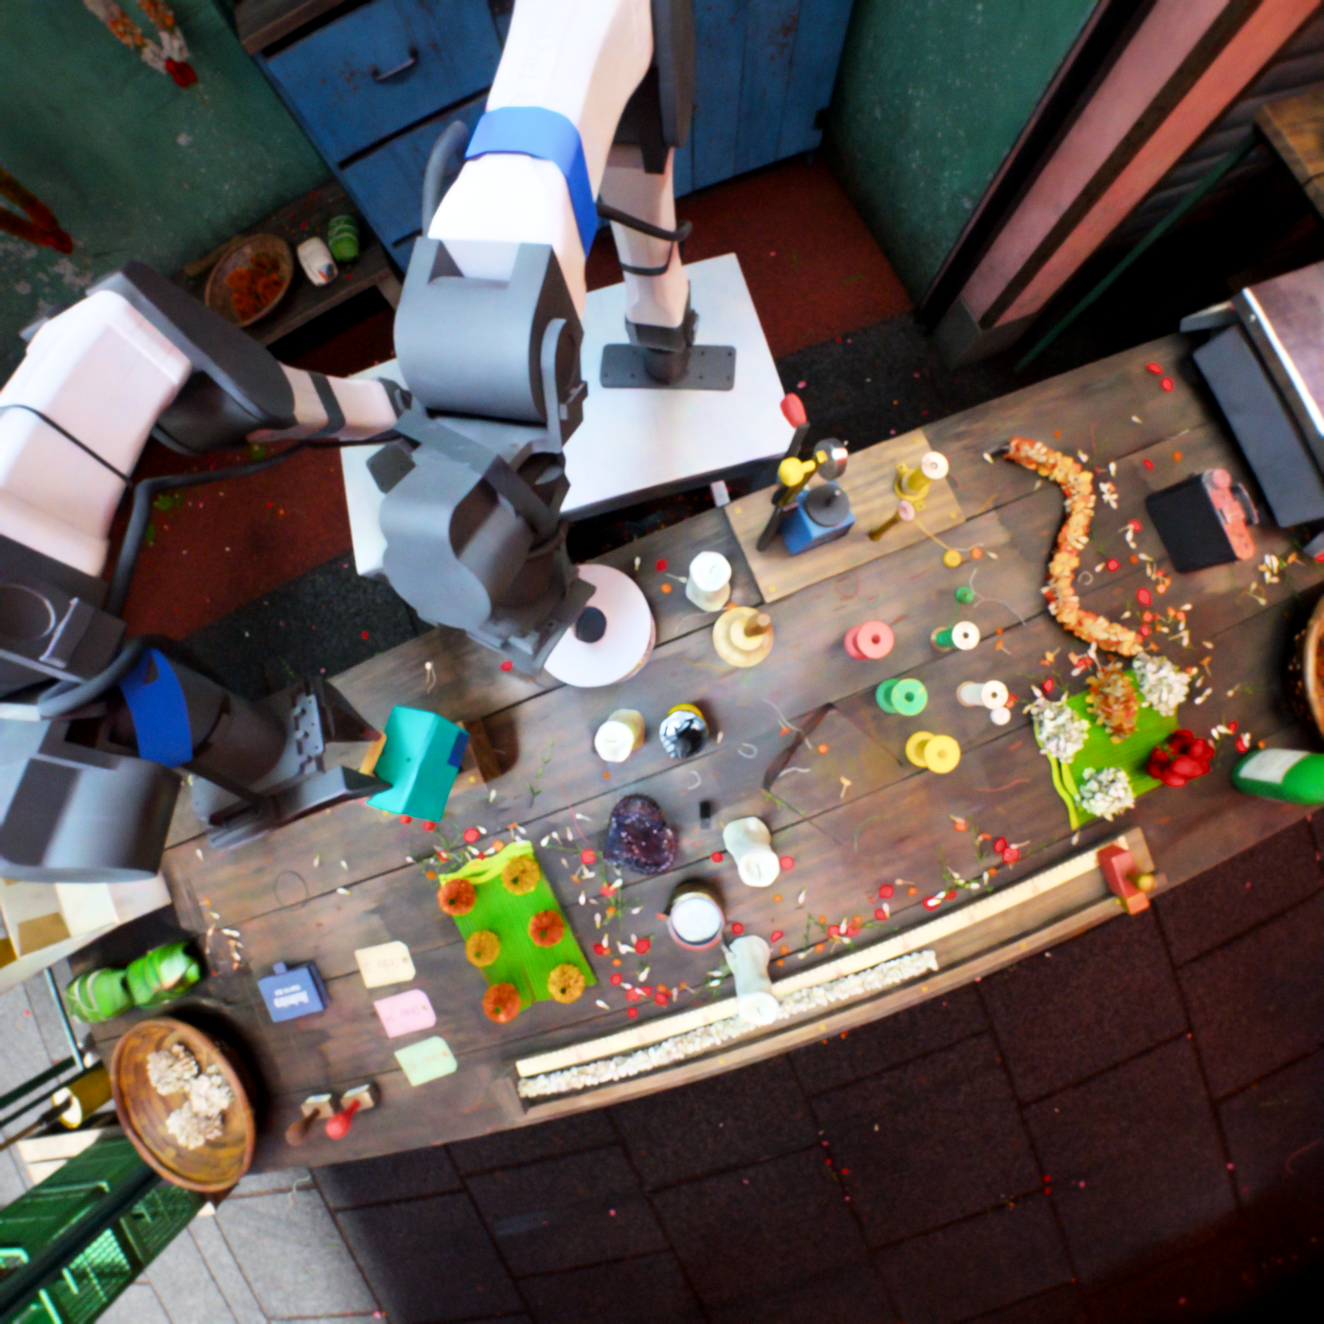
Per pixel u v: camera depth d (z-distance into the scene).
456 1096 0.615
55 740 0.158
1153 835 0.551
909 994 0.545
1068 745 0.544
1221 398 0.537
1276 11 0.465
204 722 0.226
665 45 0.205
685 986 0.592
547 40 0.166
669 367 0.578
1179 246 1.252
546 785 0.626
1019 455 0.578
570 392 0.206
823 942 0.585
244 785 0.269
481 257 0.181
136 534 0.203
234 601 1.481
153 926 0.673
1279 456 0.499
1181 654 0.559
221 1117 0.639
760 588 0.597
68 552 0.171
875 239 1.349
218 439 0.303
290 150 1.132
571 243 0.187
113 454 0.203
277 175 1.173
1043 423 0.591
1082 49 0.626
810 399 1.341
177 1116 0.603
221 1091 0.605
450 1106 0.615
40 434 0.171
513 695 0.636
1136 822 0.554
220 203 1.170
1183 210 0.743
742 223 1.392
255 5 0.674
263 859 0.659
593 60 0.171
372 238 1.208
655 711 0.618
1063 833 0.563
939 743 0.536
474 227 0.172
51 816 0.154
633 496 0.642
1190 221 1.161
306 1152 0.630
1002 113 0.825
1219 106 0.609
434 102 0.891
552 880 0.618
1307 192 0.563
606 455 0.623
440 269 0.179
